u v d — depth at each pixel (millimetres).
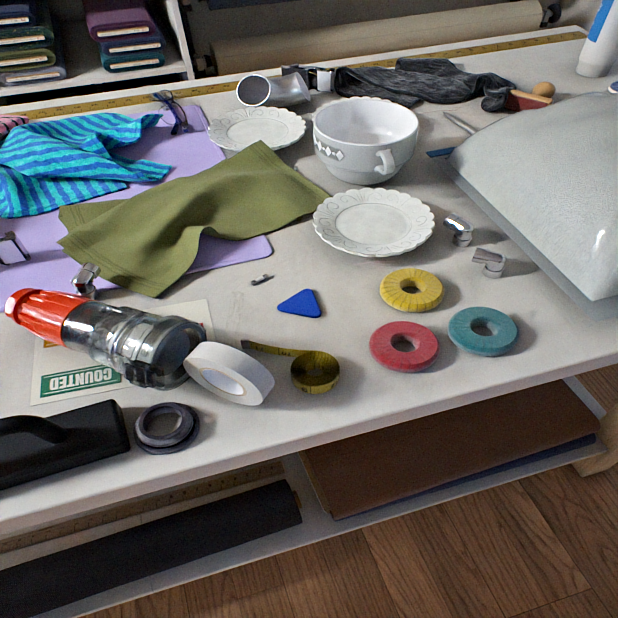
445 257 592
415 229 597
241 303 550
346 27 2253
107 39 1732
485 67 921
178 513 1006
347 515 987
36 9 1751
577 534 1204
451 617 1096
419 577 1148
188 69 1861
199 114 821
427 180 694
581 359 494
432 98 832
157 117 768
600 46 845
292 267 585
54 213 655
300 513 1011
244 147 718
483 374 484
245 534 980
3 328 532
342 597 1124
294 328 525
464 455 1040
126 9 1775
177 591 1137
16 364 501
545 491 1271
